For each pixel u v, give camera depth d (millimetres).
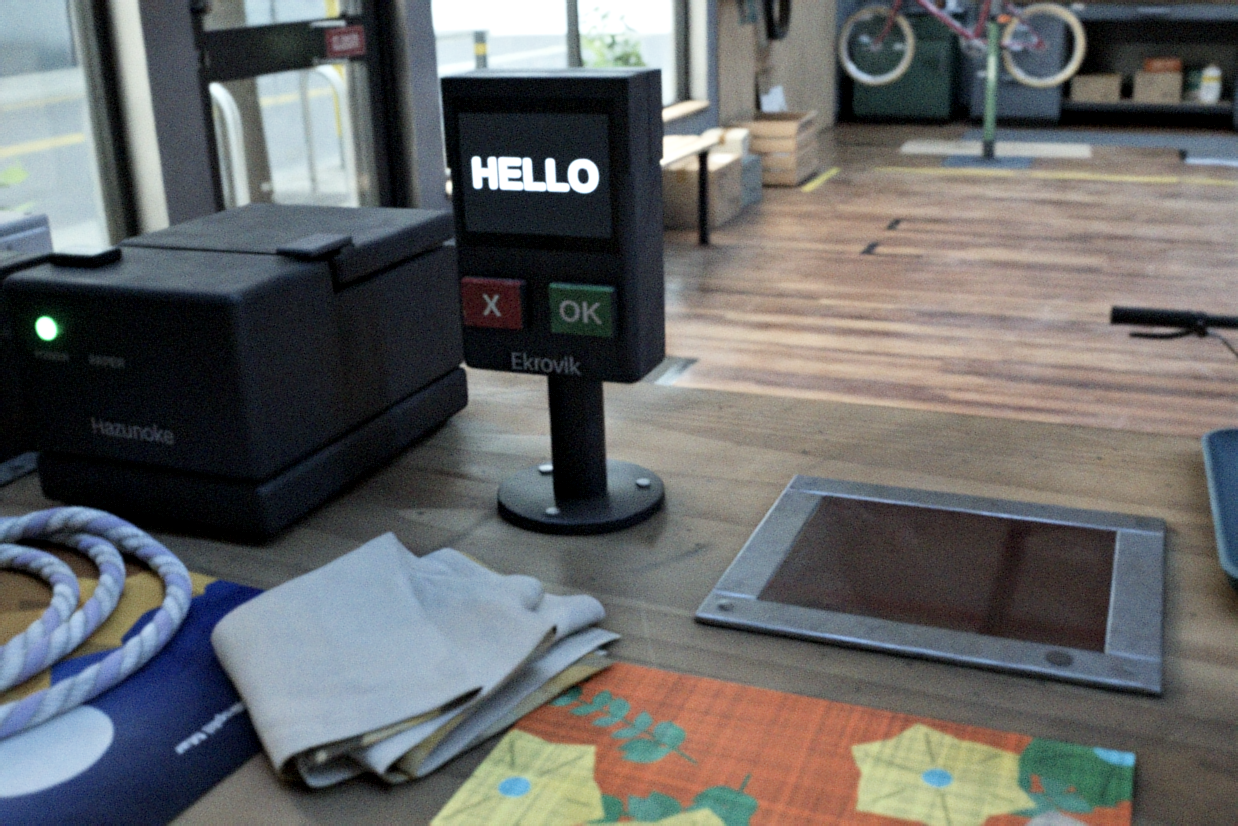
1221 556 496
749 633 485
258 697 423
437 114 4204
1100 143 8076
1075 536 545
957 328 4231
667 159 5031
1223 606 489
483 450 677
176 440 569
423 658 436
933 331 4207
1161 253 5167
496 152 532
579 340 547
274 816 388
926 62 8940
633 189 519
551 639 446
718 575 531
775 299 4661
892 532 556
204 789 400
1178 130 8598
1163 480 607
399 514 601
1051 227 5704
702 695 442
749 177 6430
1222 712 421
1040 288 4691
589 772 402
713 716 429
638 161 519
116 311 557
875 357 3959
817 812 379
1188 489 596
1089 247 5305
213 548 572
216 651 465
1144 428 3304
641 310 539
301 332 574
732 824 375
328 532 585
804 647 474
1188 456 634
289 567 552
